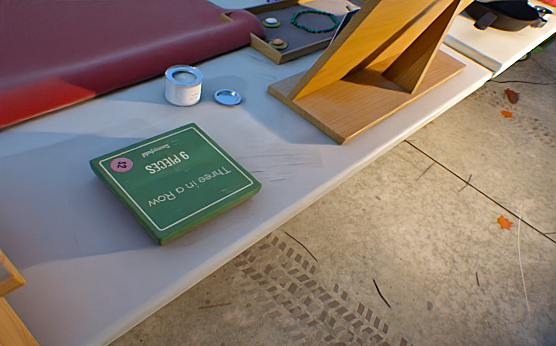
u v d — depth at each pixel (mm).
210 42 636
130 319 359
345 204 1406
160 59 580
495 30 1027
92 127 494
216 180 438
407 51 647
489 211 1557
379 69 722
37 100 475
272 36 733
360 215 1388
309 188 512
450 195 1566
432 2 550
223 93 596
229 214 456
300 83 561
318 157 554
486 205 1576
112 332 349
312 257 1229
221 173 447
